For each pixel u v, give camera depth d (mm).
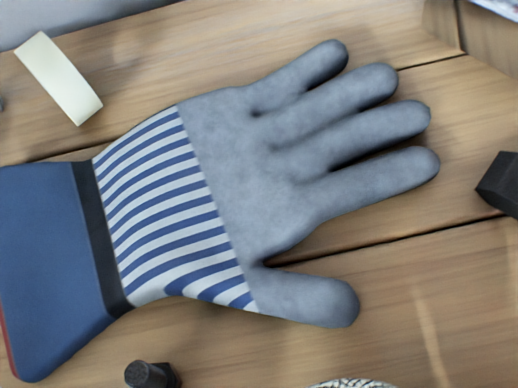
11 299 273
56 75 297
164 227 270
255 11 357
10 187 300
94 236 288
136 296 265
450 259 262
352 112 291
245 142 292
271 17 352
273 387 251
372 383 168
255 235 268
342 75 293
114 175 298
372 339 253
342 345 254
